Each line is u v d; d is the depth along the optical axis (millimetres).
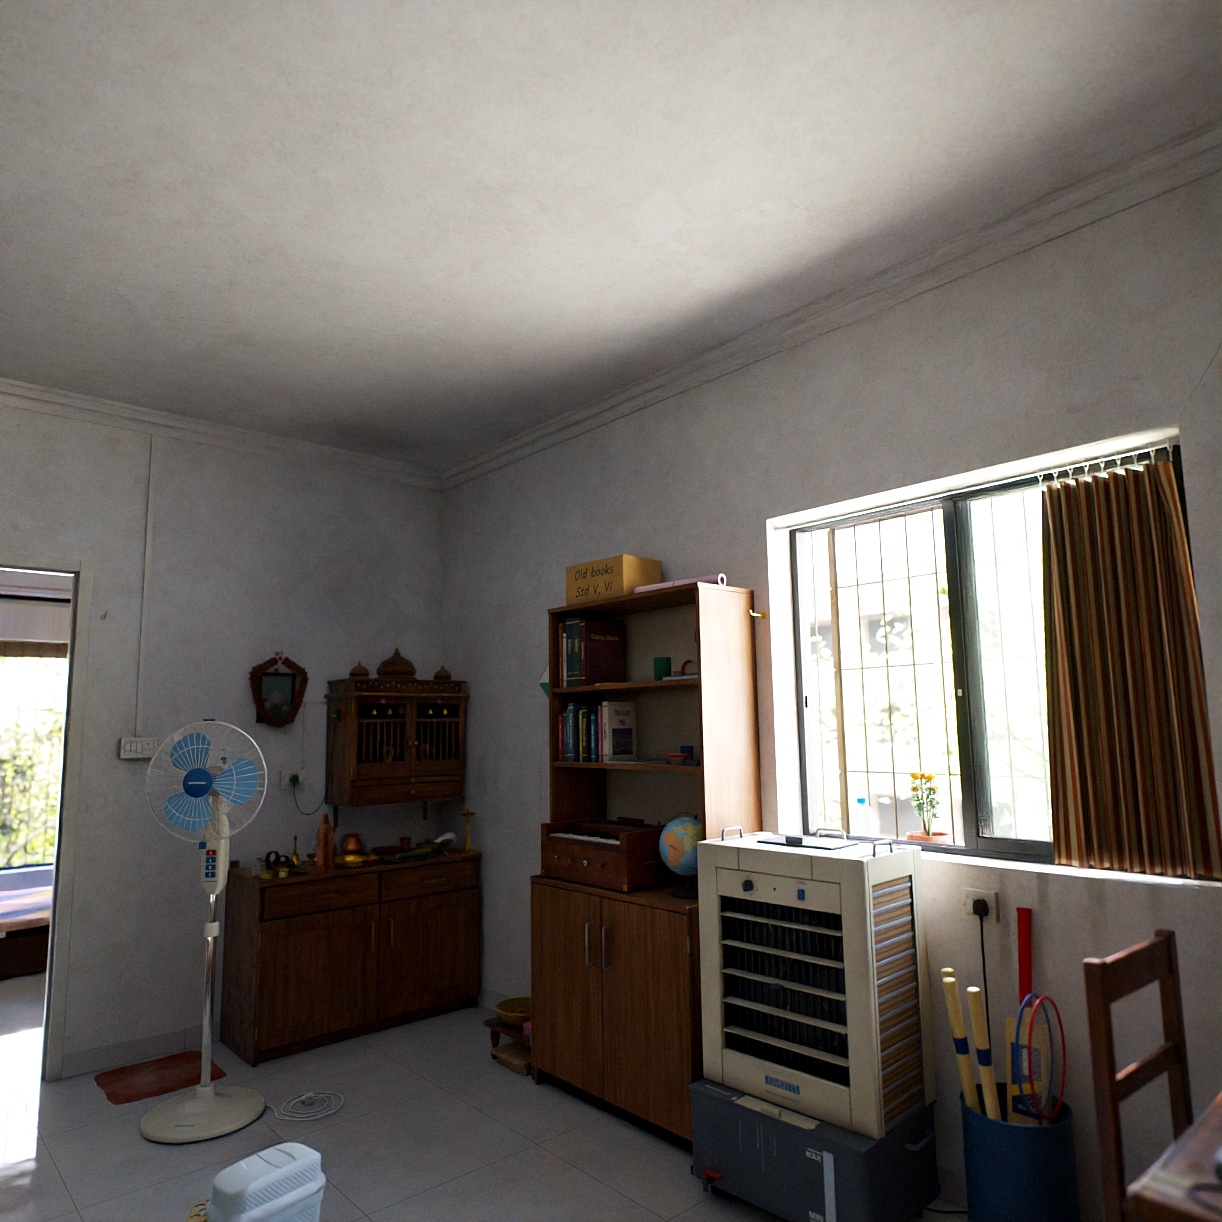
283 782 4088
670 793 3375
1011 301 2505
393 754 4432
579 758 3451
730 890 2551
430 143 2118
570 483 4017
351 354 3301
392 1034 3846
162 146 2114
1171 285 2195
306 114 2012
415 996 3970
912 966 2388
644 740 3507
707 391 3397
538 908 3320
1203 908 2046
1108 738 2265
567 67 1881
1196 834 2150
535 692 4101
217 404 3783
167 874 3744
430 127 2062
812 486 2985
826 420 2962
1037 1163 2032
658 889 3051
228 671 4005
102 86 1914
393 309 2952
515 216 2426
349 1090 3255
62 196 2304
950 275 2643
